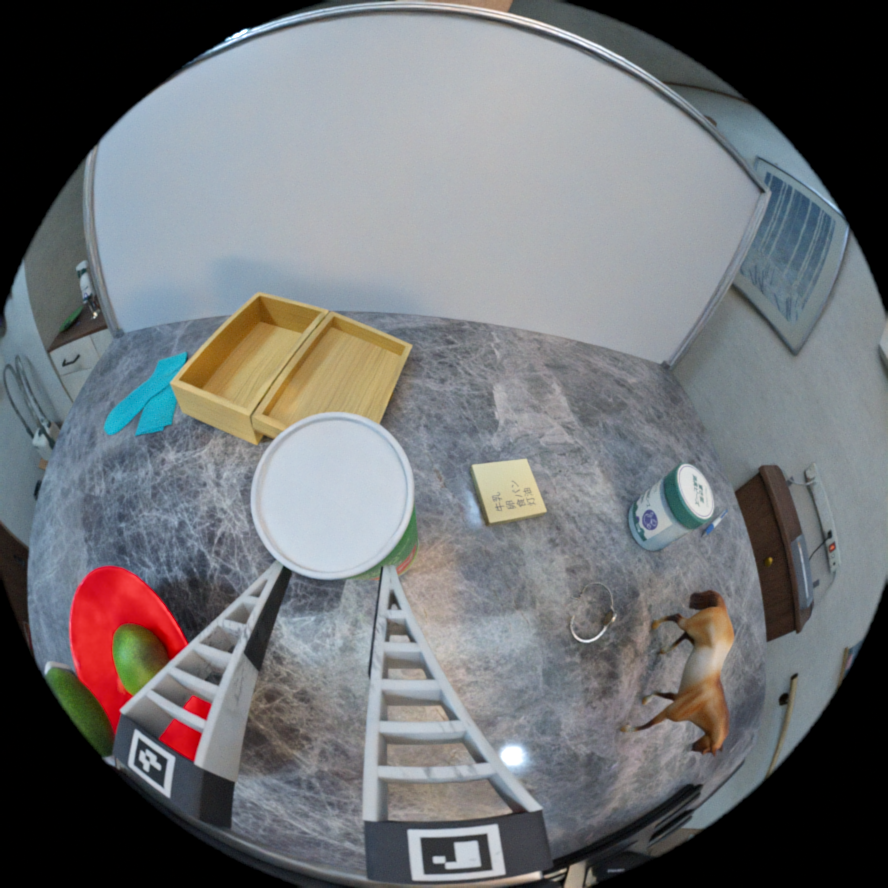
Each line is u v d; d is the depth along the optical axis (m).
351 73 0.164
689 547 0.381
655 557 0.363
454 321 0.574
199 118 0.129
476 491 0.375
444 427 0.423
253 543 0.287
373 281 0.496
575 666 0.269
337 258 0.448
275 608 0.095
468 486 0.378
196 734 0.118
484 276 0.504
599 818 0.121
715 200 0.286
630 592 0.328
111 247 0.239
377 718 0.056
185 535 0.267
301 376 0.385
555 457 0.429
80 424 0.280
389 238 0.431
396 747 0.197
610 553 0.357
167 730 0.106
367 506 0.116
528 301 0.550
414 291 0.522
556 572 0.333
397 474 0.121
